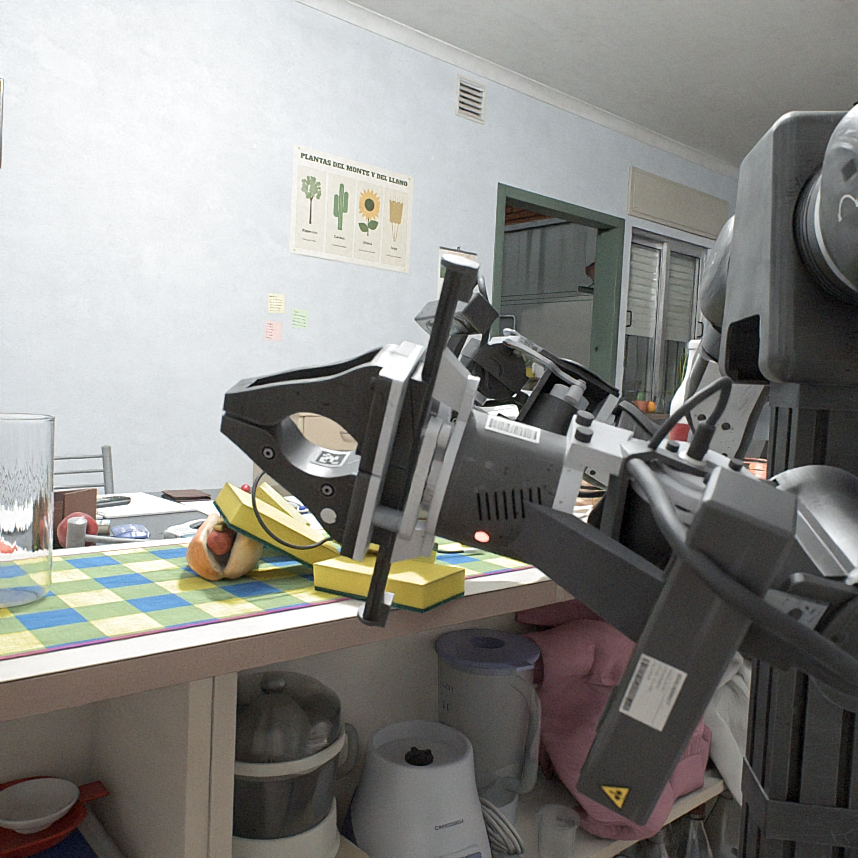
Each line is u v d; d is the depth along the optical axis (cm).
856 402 49.1
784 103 407.0
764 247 48.4
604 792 27.1
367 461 31.5
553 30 336.6
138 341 279.7
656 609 24.2
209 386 298.4
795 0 301.8
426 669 108.2
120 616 58.2
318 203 323.0
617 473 30.5
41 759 76.1
